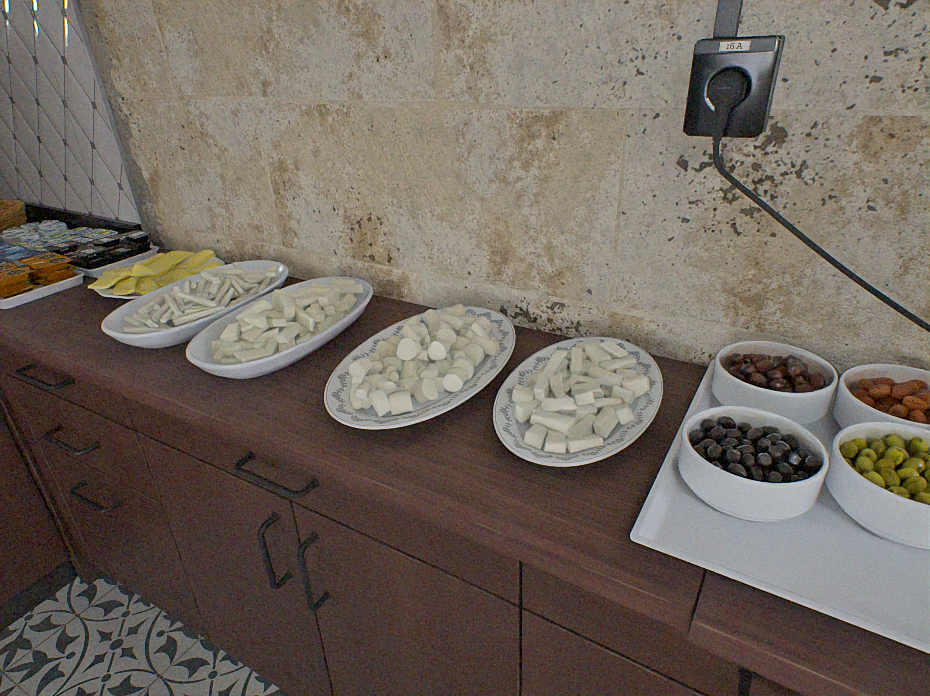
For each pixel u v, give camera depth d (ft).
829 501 2.059
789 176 2.417
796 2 2.181
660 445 2.382
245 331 3.050
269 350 3.040
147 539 4.175
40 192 5.485
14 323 3.696
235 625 4.001
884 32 2.095
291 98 3.587
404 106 3.208
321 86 3.423
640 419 2.421
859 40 2.136
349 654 3.298
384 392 2.524
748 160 2.465
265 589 3.516
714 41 2.185
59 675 4.577
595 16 2.535
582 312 3.165
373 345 3.096
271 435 2.550
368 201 3.597
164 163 4.461
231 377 2.909
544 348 2.959
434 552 2.483
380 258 3.738
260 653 3.978
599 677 2.266
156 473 3.621
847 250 2.423
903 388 2.246
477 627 2.549
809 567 1.820
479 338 2.965
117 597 5.172
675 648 1.998
